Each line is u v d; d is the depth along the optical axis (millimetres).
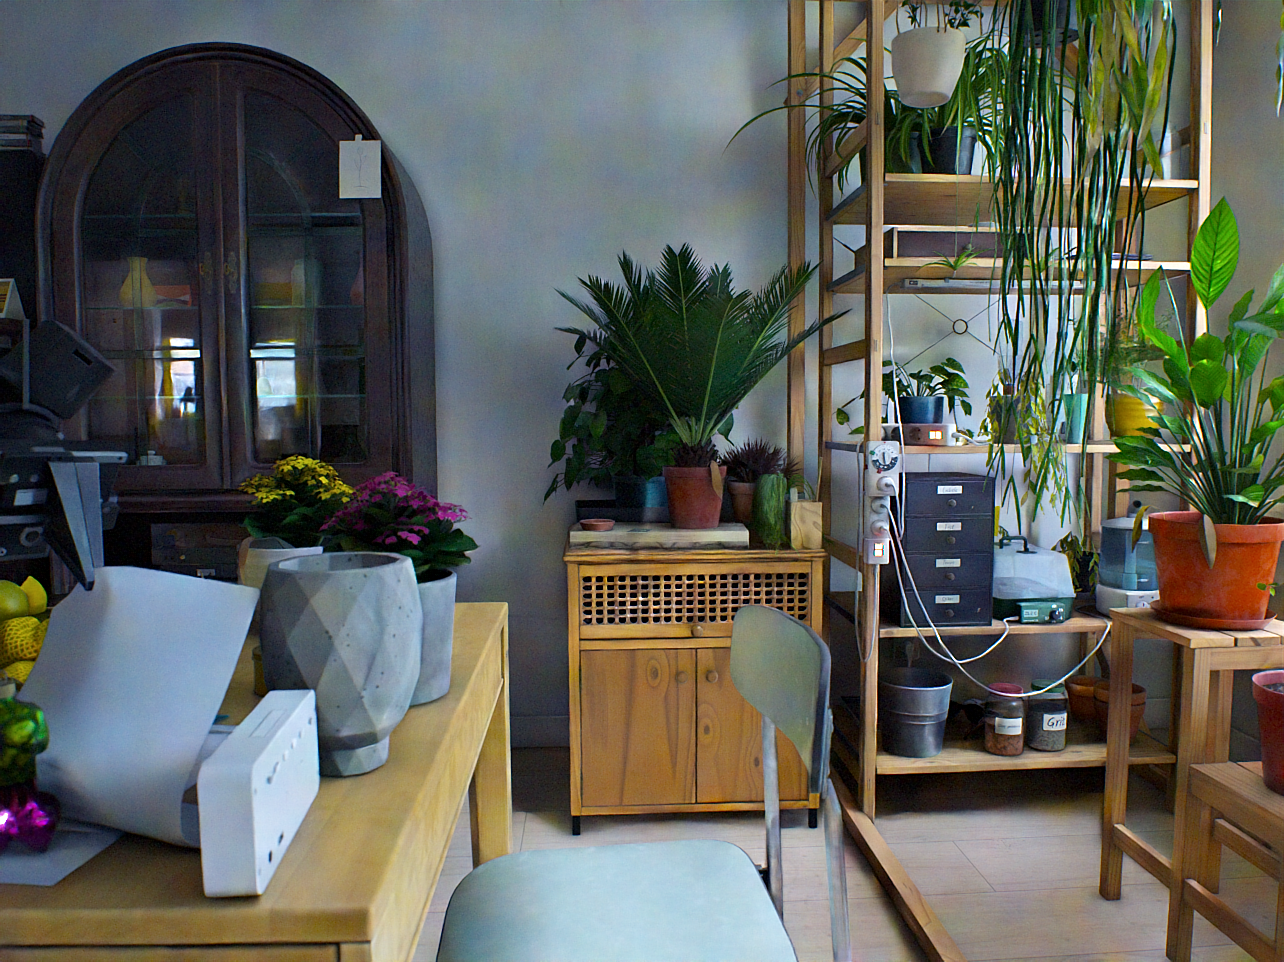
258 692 941
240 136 2294
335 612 690
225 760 541
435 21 2694
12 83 2645
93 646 662
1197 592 1700
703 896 1082
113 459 748
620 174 2755
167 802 585
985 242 2197
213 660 664
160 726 620
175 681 647
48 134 2661
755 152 2770
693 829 2286
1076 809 2367
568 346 2786
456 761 910
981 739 2451
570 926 1024
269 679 715
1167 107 1744
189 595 697
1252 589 1667
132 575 695
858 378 2838
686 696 2239
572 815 2253
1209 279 1740
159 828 585
